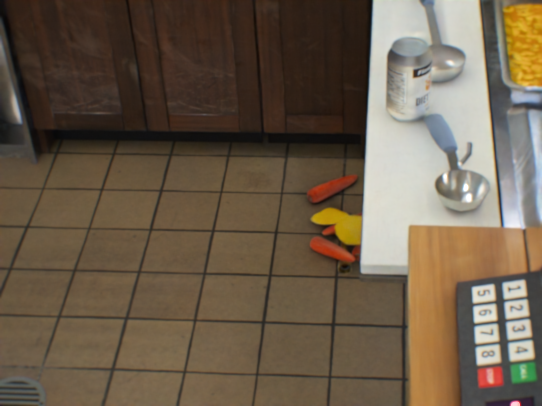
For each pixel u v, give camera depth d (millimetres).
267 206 2911
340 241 2793
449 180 1561
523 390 1142
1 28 2807
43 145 3111
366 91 2876
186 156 3092
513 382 1152
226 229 2847
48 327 2605
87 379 2477
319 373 2461
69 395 2443
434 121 1662
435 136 1623
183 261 2761
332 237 2806
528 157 1616
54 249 2816
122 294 2680
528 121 1684
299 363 2486
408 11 1965
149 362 2507
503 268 1335
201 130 3001
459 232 1387
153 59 2863
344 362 2483
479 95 1757
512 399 1136
